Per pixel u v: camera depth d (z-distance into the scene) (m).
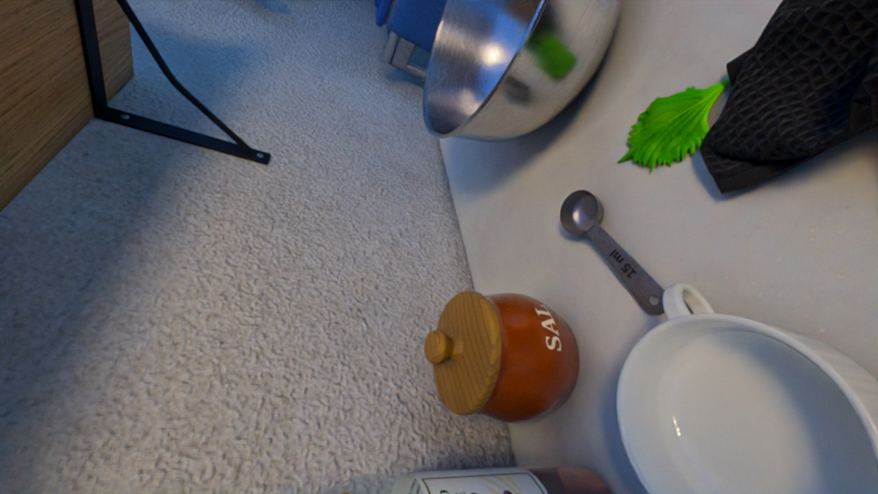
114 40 0.428
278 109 0.598
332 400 0.339
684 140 0.266
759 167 0.216
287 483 0.284
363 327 0.404
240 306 0.358
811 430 0.176
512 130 0.361
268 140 0.537
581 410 0.304
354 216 0.514
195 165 0.446
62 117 0.368
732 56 0.256
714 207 0.245
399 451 0.336
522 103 0.323
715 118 0.257
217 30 0.674
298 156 0.544
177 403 0.285
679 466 0.214
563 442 0.313
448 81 0.489
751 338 0.201
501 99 0.314
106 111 0.434
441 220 0.600
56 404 0.255
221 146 0.481
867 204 0.182
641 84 0.320
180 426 0.277
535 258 0.397
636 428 0.218
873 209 0.179
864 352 0.172
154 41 0.569
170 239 0.370
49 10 0.316
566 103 0.346
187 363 0.306
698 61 0.278
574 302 0.335
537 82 0.307
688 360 0.228
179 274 0.351
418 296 0.470
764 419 0.193
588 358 0.309
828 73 0.186
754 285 0.216
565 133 0.397
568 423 0.313
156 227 0.372
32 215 0.327
